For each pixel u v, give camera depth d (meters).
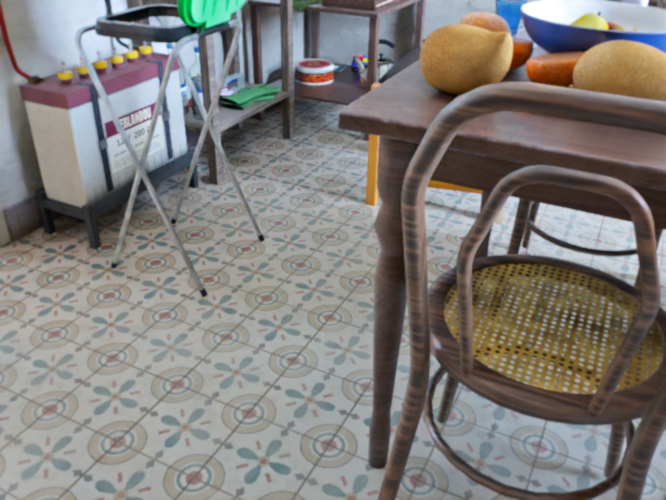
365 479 1.277
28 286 1.846
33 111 1.896
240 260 1.990
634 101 0.563
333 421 1.412
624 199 0.613
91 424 1.390
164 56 2.177
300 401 1.464
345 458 1.323
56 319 1.713
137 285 1.860
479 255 1.823
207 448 1.339
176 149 2.307
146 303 1.784
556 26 0.995
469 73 0.902
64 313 1.737
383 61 2.988
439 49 0.919
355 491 1.252
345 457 1.325
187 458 1.315
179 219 2.216
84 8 2.103
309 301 1.806
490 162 0.897
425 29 3.178
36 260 1.969
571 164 0.783
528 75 0.985
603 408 0.802
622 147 0.795
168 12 1.760
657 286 0.657
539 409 0.829
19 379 1.508
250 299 1.809
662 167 0.742
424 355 0.904
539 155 0.796
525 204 1.580
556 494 0.919
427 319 0.864
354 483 1.268
